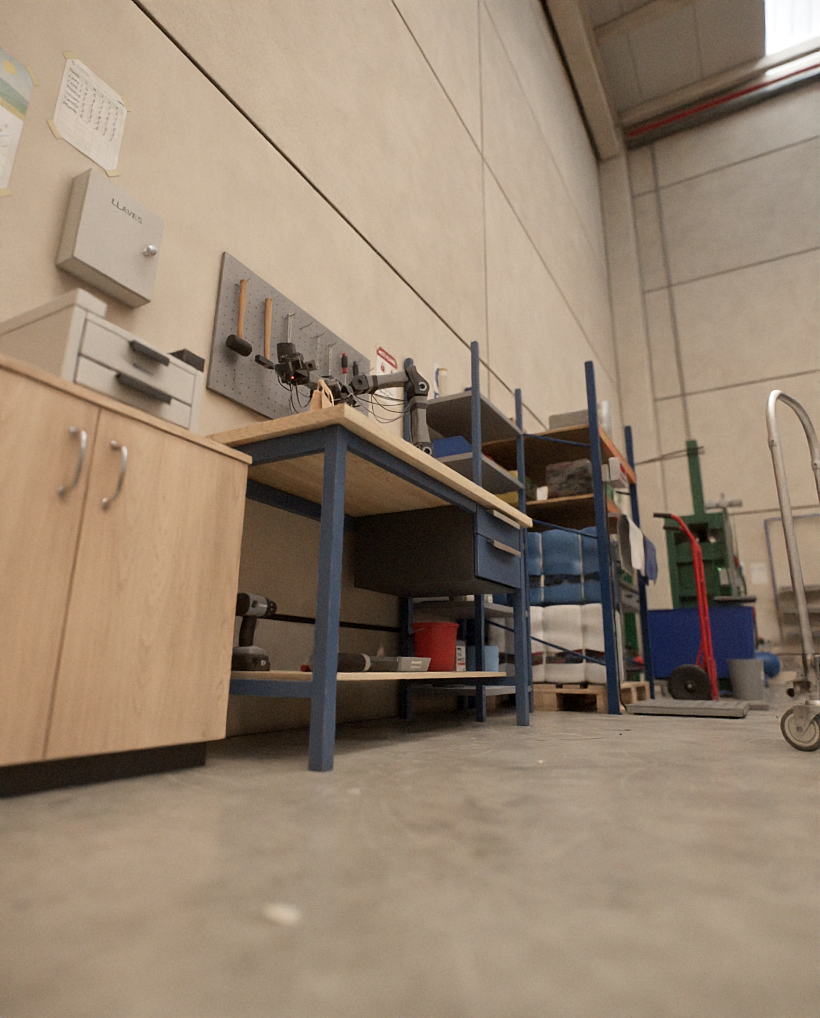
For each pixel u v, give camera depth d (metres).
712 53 10.190
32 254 1.672
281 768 1.467
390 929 0.577
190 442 1.517
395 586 2.576
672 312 10.276
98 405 1.313
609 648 3.342
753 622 5.530
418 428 2.377
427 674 2.078
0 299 1.582
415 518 2.561
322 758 1.430
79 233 1.710
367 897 0.657
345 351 2.962
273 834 0.896
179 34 2.270
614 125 11.180
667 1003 0.450
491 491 3.742
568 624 3.572
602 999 0.456
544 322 6.371
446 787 1.264
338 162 3.162
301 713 2.387
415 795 1.182
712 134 10.751
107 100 1.949
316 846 0.840
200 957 0.515
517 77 6.765
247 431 1.790
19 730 1.086
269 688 1.560
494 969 0.502
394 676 1.897
